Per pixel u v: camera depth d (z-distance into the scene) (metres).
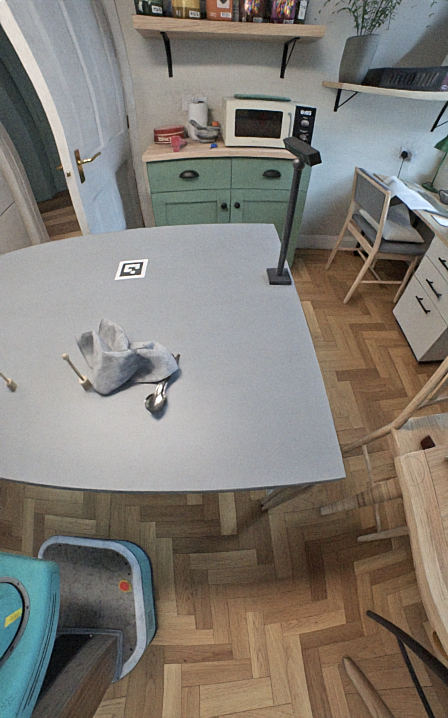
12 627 0.360
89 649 0.538
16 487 1.100
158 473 0.453
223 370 0.570
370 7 0.935
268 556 1.012
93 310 0.662
